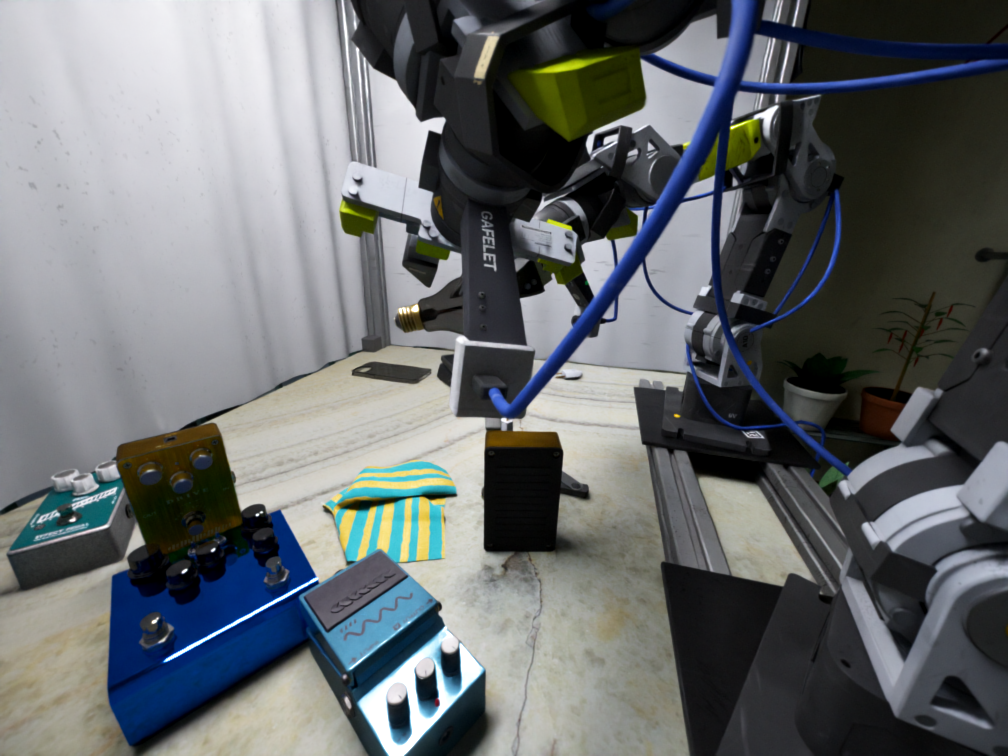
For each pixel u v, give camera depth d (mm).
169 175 549
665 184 402
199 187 581
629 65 147
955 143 1233
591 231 416
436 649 253
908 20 1173
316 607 262
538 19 143
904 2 1163
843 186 1338
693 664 242
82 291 473
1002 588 131
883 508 164
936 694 161
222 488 369
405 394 753
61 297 456
